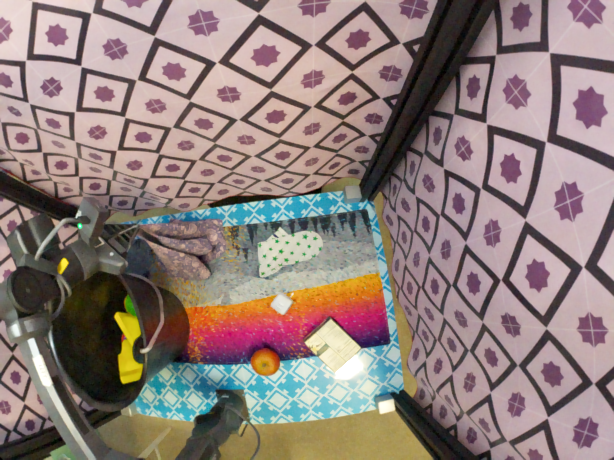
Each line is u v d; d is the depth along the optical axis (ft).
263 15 0.637
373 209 2.175
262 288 1.967
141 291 1.296
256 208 2.161
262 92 0.989
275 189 2.054
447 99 1.005
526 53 0.461
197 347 1.806
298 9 0.653
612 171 0.302
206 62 0.786
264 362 1.621
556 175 0.499
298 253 2.039
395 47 0.881
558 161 0.482
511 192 0.709
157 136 1.173
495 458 0.628
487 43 0.637
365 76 1.069
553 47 0.359
